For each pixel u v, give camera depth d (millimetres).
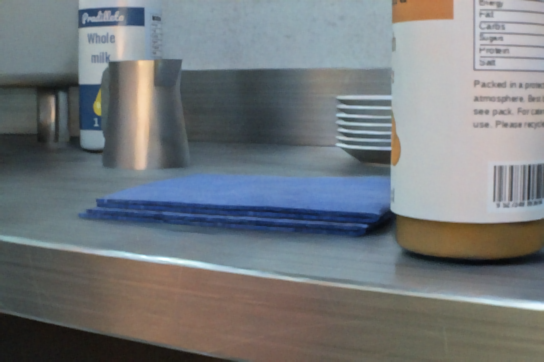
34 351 485
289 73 1031
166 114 758
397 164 366
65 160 844
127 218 470
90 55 925
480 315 300
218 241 409
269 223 436
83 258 395
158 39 949
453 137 342
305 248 391
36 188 617
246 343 353
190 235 425
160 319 375
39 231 436
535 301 291
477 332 301
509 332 295
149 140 751
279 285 342
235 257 371
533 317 290
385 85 969
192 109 1109
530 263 353
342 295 328
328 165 782
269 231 436
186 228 445
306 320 337
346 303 327
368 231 434
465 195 342
